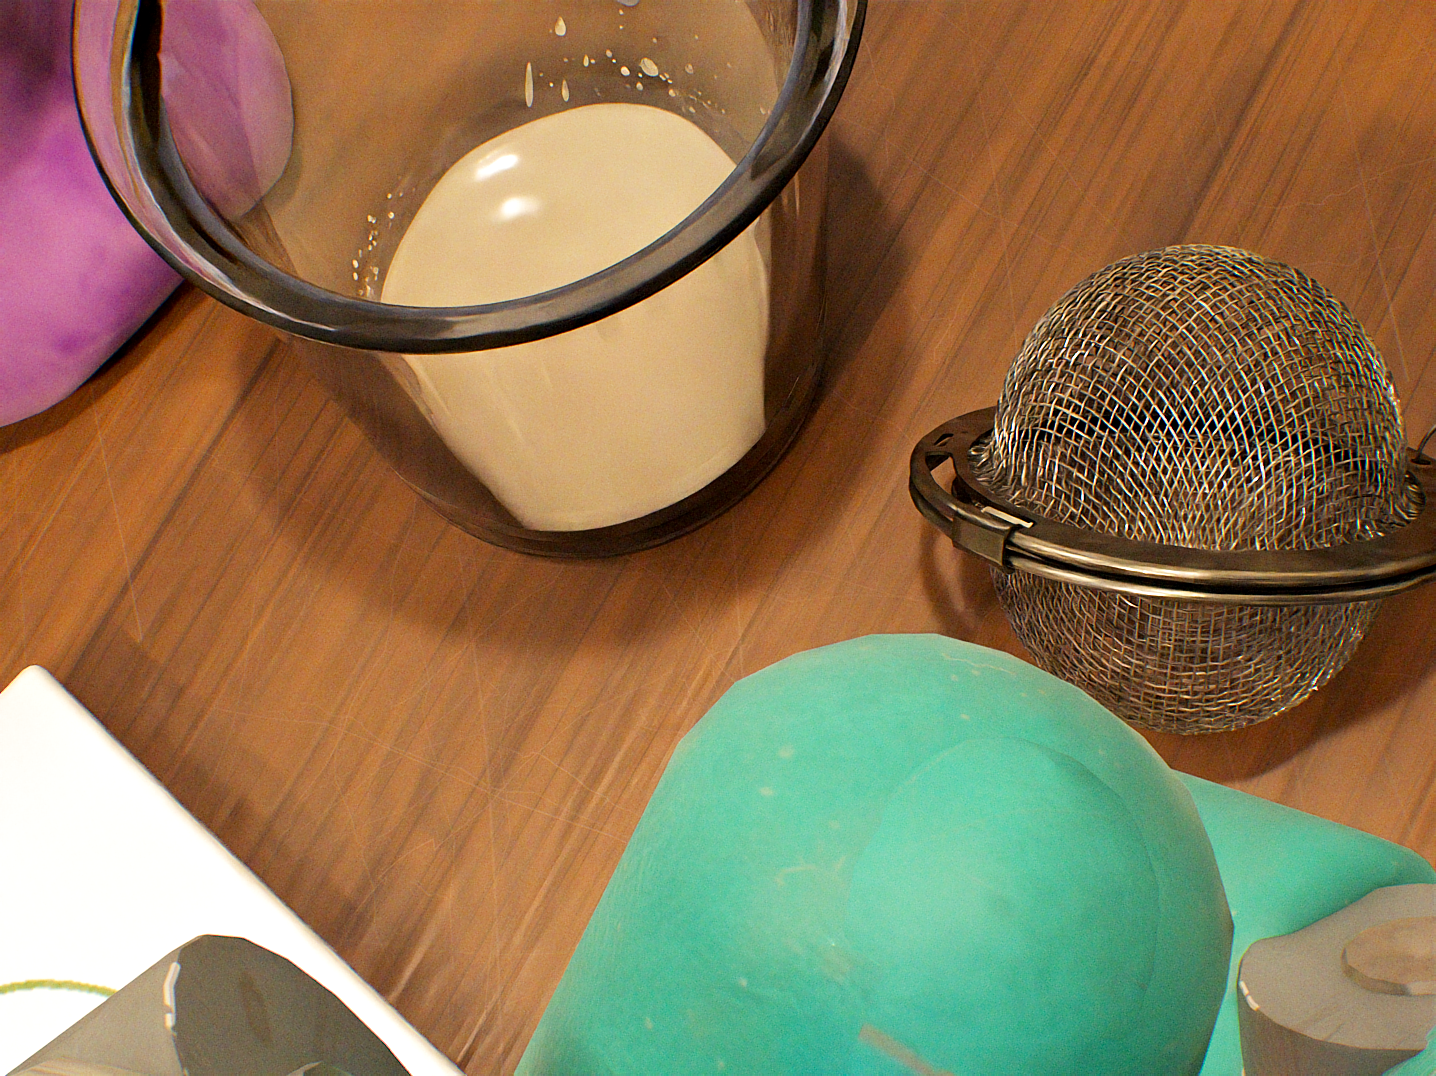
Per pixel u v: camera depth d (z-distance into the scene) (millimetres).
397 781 362
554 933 353
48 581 377
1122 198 380
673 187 373
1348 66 383
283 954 341
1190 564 304
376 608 371
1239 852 130
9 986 343
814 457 372
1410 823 347
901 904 84
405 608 370
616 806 358
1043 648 329
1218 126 382
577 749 361
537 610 368
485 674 366
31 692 356
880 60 391
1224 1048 124
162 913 345
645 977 89
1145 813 89
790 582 366
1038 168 383
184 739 367
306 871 359
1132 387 356
